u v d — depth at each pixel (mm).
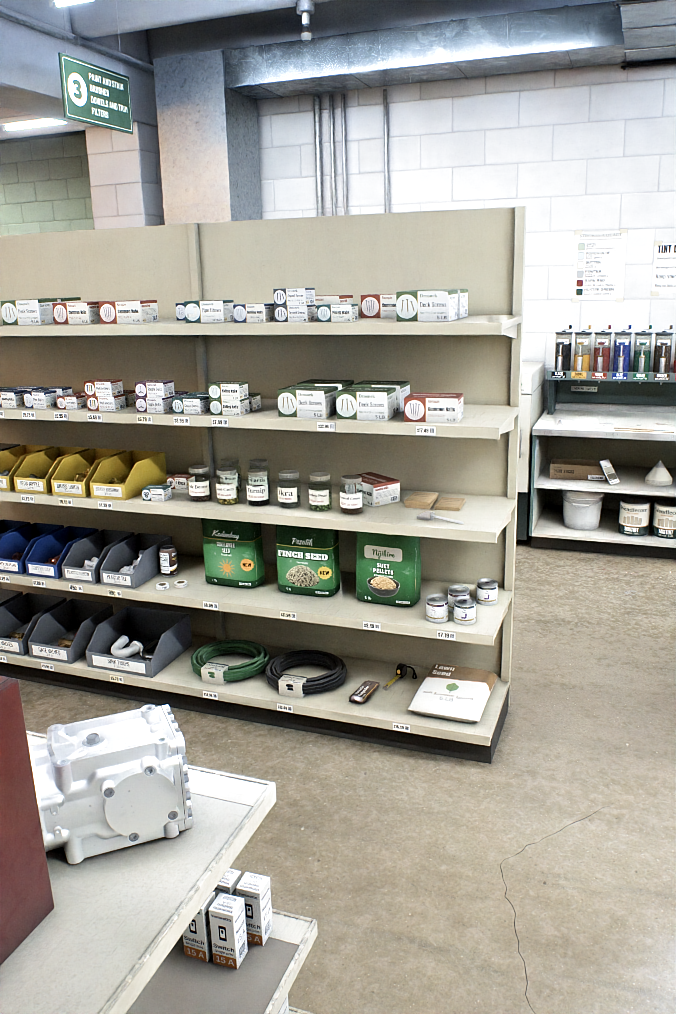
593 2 4433
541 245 4981
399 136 5101
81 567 3228
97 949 942
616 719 2992
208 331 2614
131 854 1102
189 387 3171
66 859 1094
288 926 1424
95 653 3175
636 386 4972
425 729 2726
